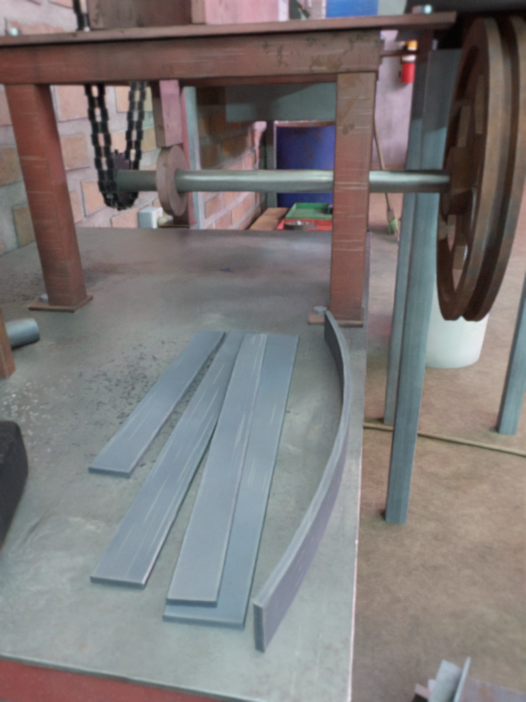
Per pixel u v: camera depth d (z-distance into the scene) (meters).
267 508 0.332
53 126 0.585
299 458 0.377
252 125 2.794
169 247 0.915
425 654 0.806
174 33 0.495
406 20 0.456
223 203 2.339
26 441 0.404
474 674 0.777
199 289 0.712
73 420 0.429
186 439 0.393
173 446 0.385
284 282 0.730
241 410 0.417
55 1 1.048
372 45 0.475
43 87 0.564
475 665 0.789
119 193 0.649
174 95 0.610
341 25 0.467
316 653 0.246
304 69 0.494
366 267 0.782
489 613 0.866
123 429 0.407
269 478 0.351
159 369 0.506
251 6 0.648
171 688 0.235
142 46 0.512
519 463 1.209
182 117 0.972
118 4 0.531
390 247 2.904
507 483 1.149
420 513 1.075
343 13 1.414
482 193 0.444
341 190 0.533
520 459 1.222
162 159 0.602
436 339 1.594
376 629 0.846
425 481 1.162
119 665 0.243
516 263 2.582
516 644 0.817
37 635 0.257
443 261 0.687
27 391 0.474
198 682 0.235
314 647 0.248
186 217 1.042
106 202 0.642
